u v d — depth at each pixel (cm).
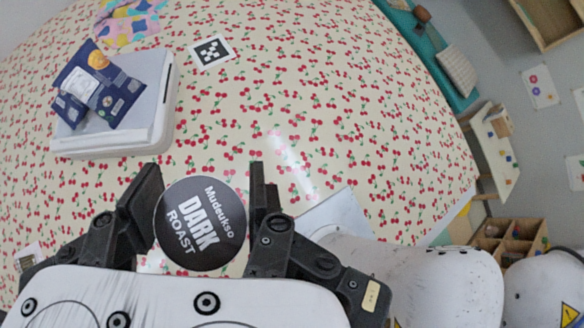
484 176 128.9
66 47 36.5
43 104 35.1
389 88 46.6
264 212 8.4
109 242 6.4
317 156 42.7
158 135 32.9
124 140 30.2
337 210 40.7
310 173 42.3
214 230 10.3
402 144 45.8
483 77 96.3
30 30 33.1
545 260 9.3
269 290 5.0
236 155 40.7
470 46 91.6
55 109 26.9
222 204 10.4
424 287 12.3
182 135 39.6
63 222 34.8
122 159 37.7
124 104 30.3
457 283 10.6
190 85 40.4
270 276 6.1
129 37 38.7
